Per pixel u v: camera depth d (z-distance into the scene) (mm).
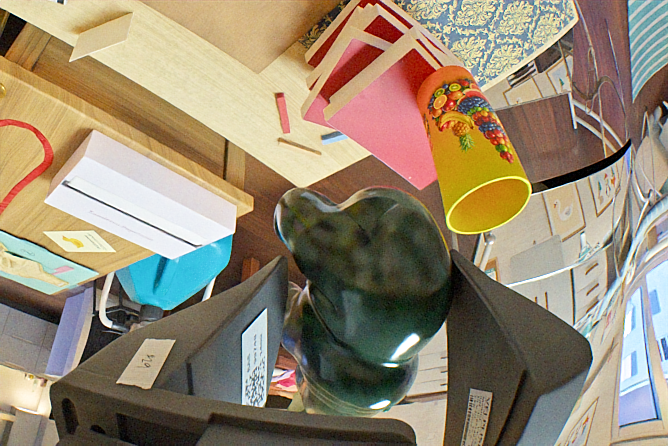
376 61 302
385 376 81
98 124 555
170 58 475
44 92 528
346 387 85
